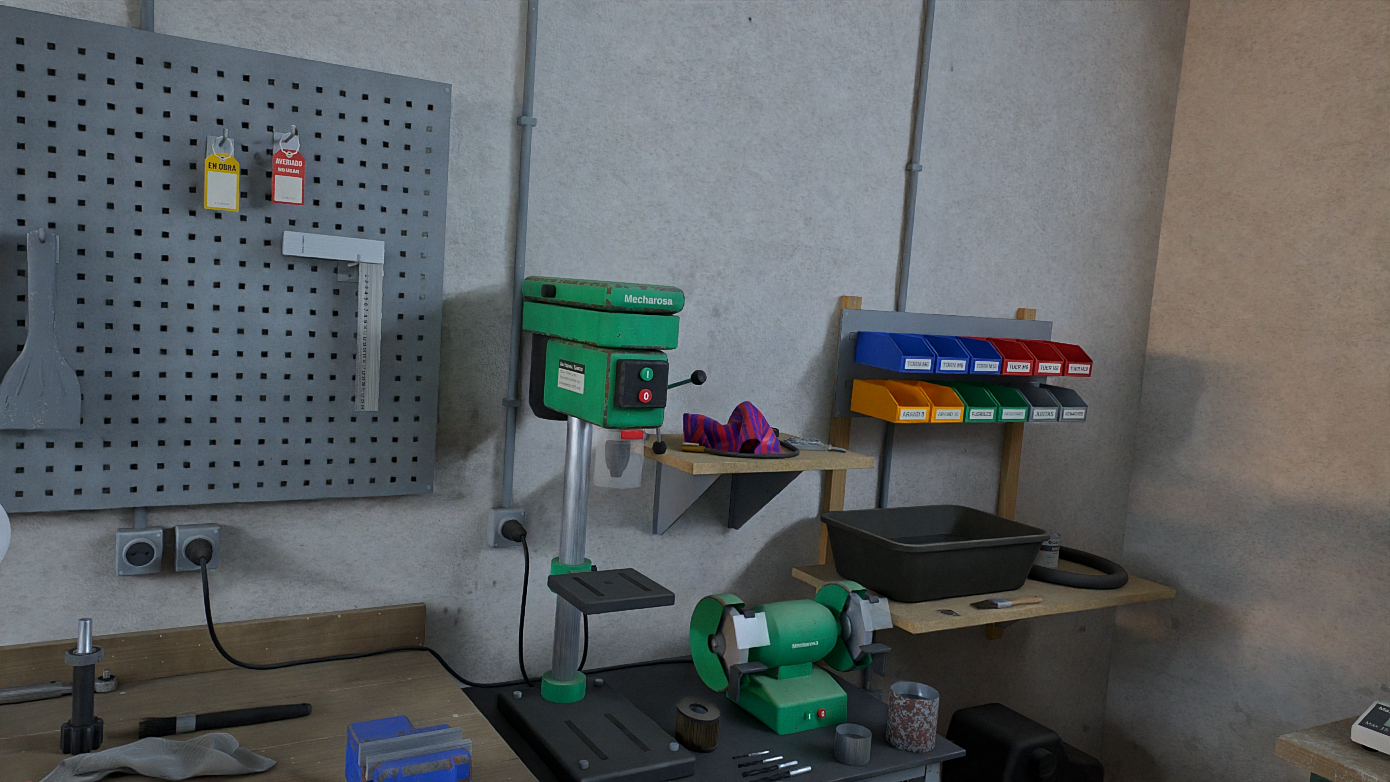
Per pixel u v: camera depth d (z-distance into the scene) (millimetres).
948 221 2598
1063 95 2747
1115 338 2977
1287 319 2705
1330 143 2623
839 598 2115
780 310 2371
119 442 1685
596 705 1929
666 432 2257
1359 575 2554
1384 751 1931
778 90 2295
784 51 2290
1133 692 3080
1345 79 2597
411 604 1983
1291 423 2693
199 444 1744
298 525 1887
